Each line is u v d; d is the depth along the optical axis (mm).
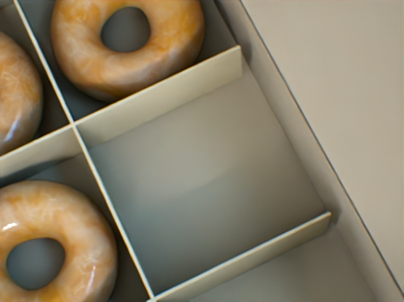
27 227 495
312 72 451
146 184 523
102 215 498
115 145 531
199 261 508
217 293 502
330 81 442
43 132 537
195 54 525
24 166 511
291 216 512
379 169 428
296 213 513
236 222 513
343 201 463
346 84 434
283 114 509
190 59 523
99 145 532
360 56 423
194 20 524
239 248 509
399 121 413
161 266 508
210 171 523
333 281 500
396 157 418
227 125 531
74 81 523
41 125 538
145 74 513
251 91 536
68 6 529
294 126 496
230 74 528
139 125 533
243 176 521
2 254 497
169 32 518
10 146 510
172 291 463
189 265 508
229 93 537
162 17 524
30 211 492
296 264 504
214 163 525
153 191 522
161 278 506
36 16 560
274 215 513
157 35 522
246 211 515
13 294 484
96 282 480
